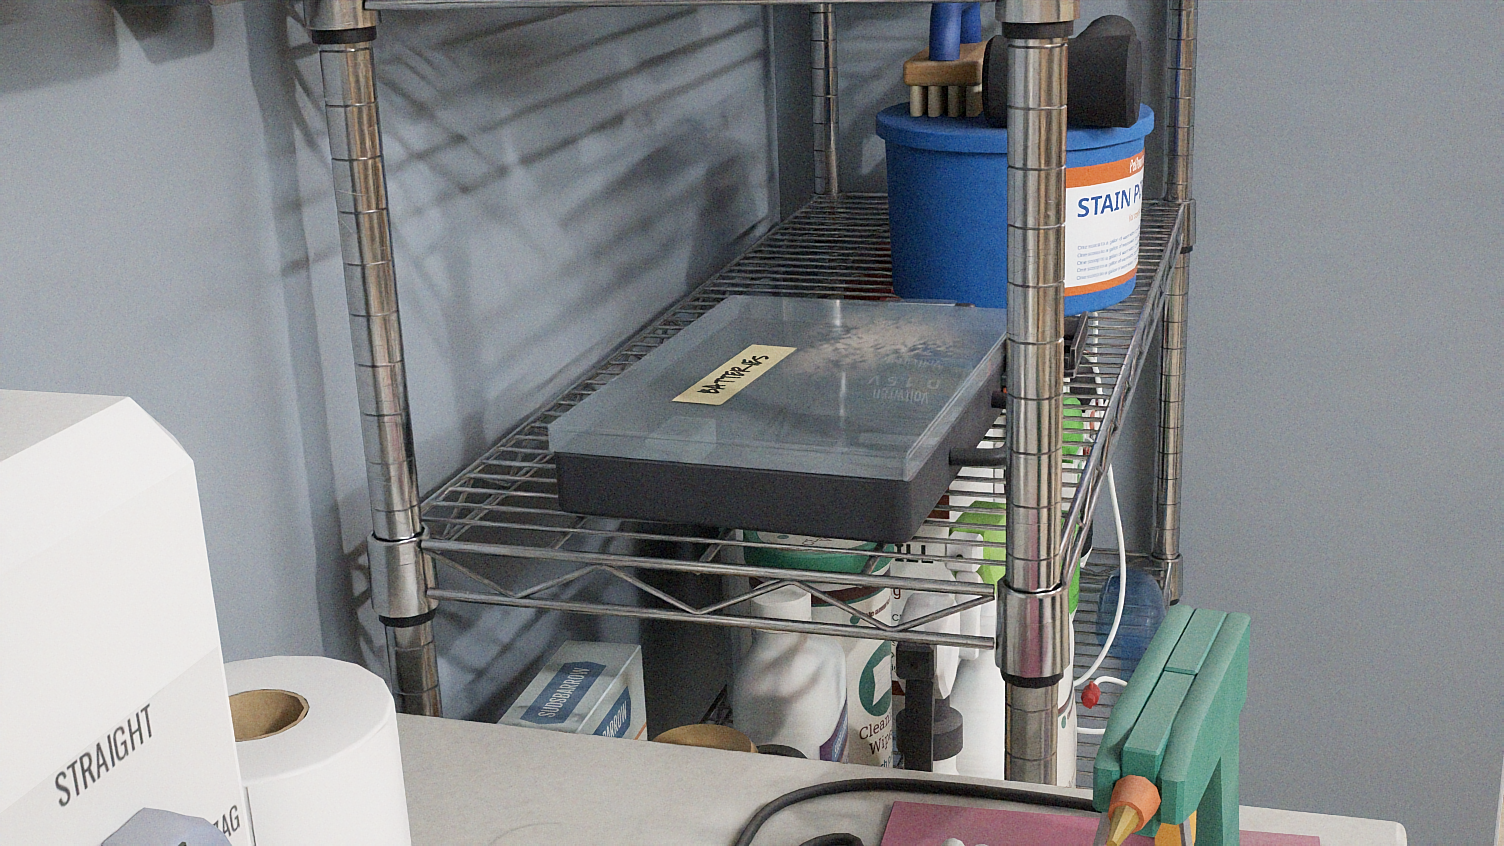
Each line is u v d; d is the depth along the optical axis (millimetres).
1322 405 1684
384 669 1046
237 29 866
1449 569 1698
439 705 957
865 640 1248
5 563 339
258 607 913
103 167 775
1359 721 1771
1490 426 1645
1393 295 1633
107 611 368
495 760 852
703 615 884
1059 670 836
